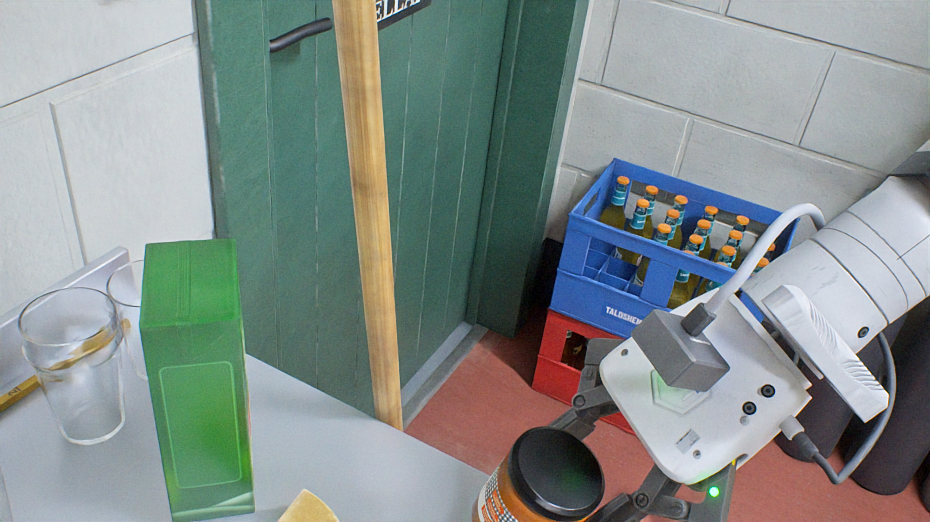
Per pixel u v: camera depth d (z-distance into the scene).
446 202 1.797
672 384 0.462
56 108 0.666
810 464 1.938
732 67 1.726
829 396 1.813
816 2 1.588
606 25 1.811
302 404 0.724
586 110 1.936
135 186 0.776
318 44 1.164
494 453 1.863
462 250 1.999
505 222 1.998
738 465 0.515
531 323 2.241
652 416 0.518
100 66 0.690
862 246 0.483
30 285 0.708
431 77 1.514
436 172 1.691
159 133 0.778
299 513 0.600
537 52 1.735
